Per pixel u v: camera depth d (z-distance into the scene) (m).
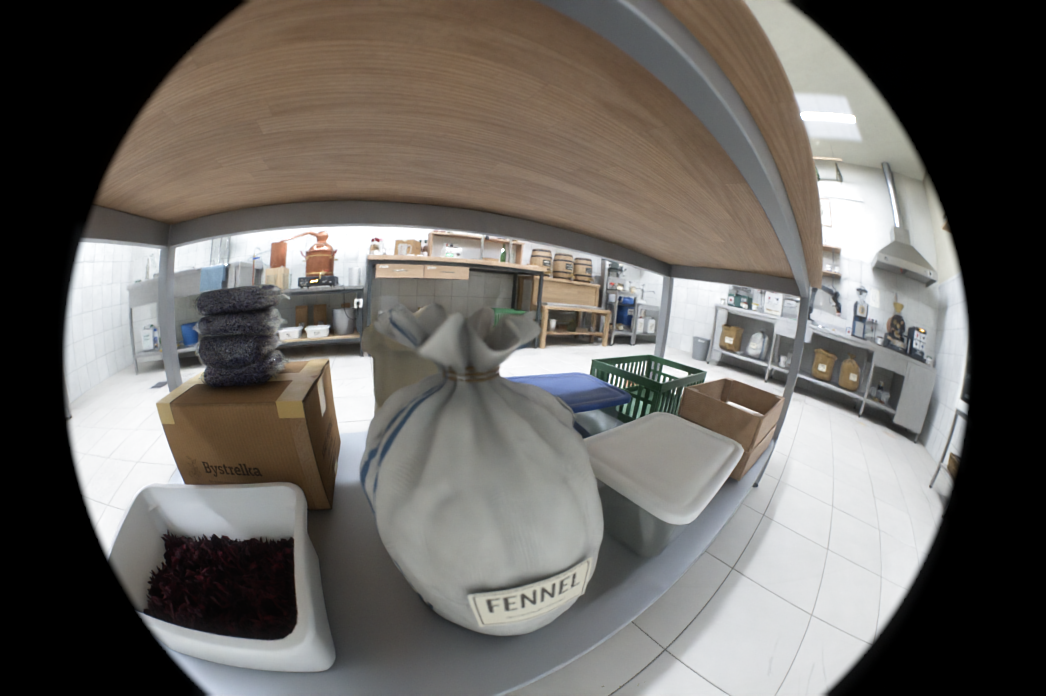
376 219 0.556
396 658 0.177
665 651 0.295
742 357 2.754
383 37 0.090
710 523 0.417
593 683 0.256
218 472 0.278
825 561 0.320
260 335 0.361
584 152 0.311
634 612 0.262
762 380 2.571
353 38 0.080
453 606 0.185
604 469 0.413
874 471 0.563
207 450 0.263
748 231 0.427
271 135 0.171
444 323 0.170
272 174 0.274
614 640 0.351
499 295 3.468
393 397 0.238
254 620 0.109
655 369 1.192
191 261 1.411
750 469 0.580
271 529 0.258
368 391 1.548
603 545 0.401
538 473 0.191
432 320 0.266
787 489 0.725
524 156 0.346
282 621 0.135
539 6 0.073
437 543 0.162
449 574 0.164
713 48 0.068
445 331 0.174
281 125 0.161
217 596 0.103
